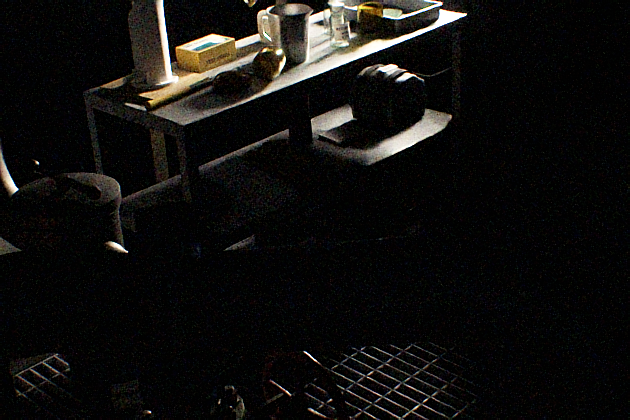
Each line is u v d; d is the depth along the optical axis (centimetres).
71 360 279.3
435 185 386.2
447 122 350.4
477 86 386.5
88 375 278.3
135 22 282.5
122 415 284.6
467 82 381.2
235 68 298.8
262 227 296.5
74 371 281.5
